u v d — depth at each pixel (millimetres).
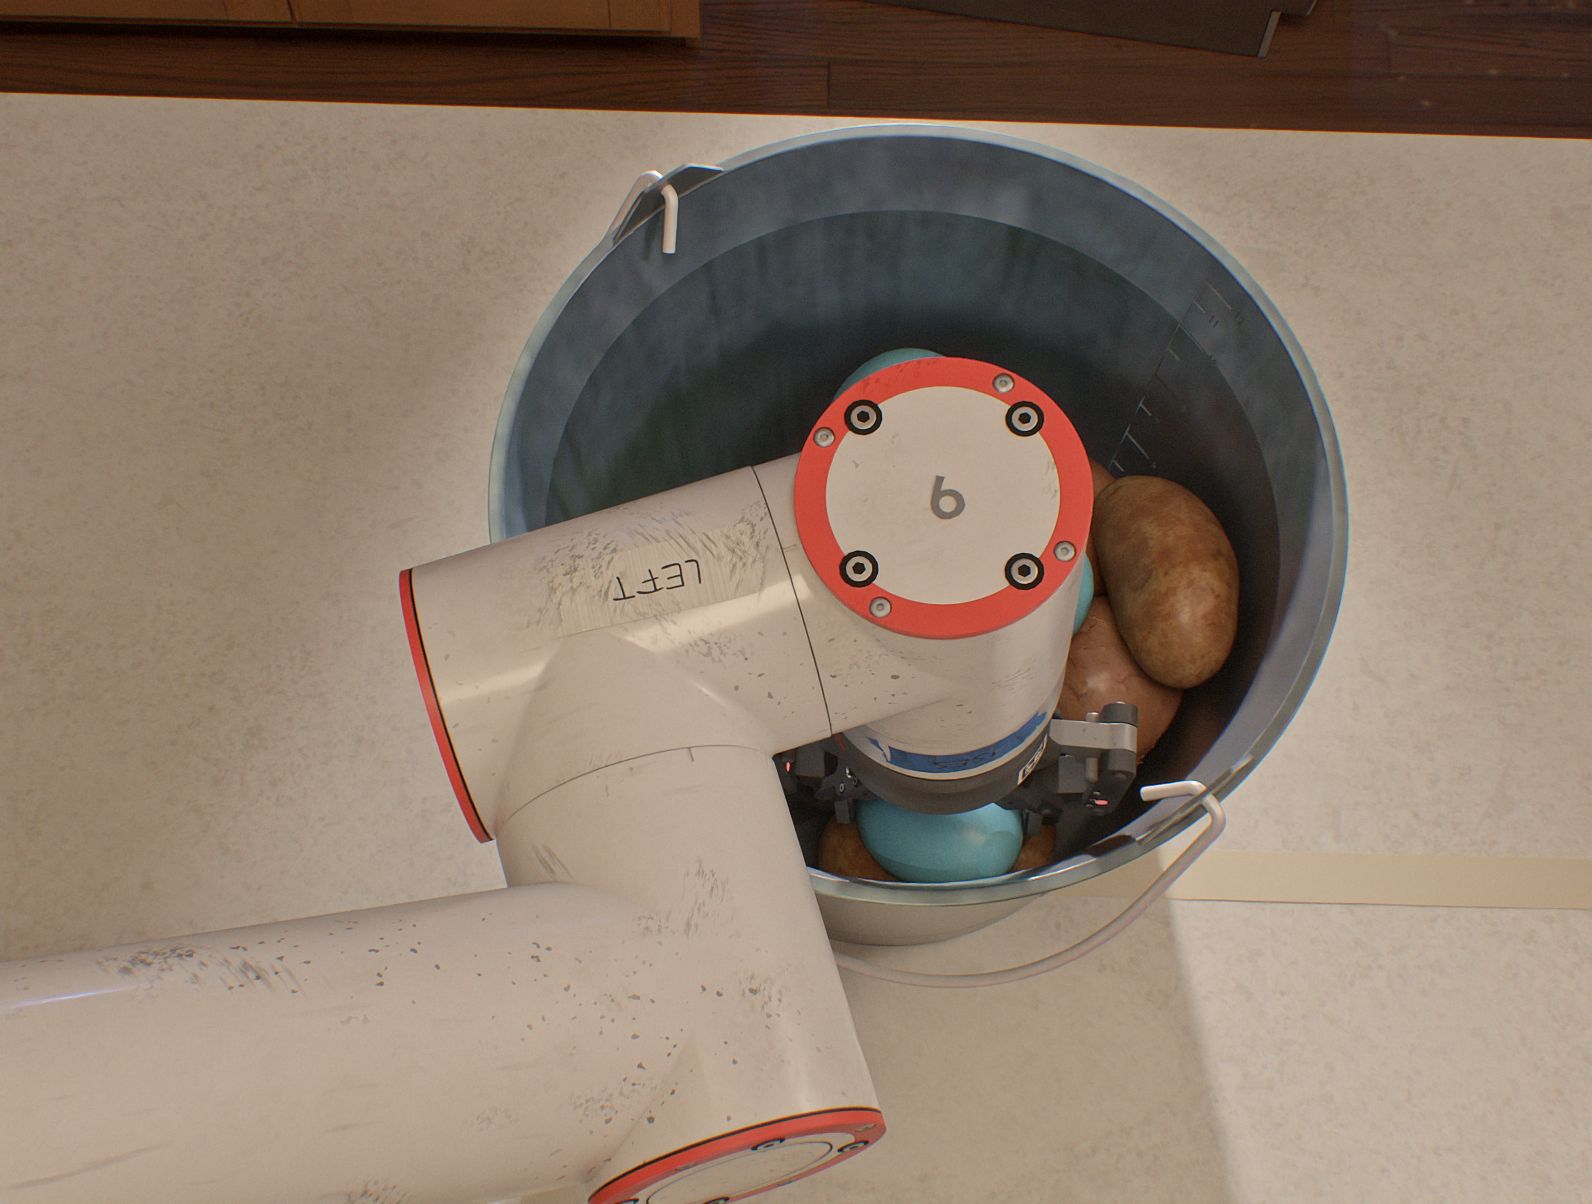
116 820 1073
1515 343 1180
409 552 1128
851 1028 602
